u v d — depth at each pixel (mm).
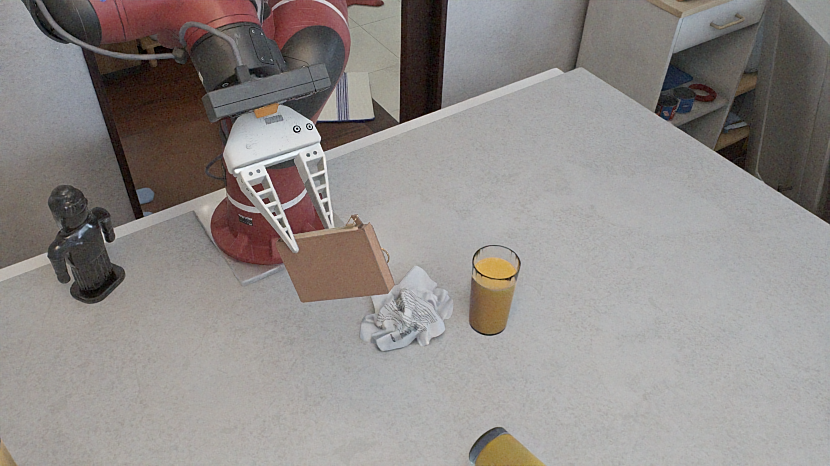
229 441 963
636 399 1028
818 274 1219
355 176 1380
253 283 1172
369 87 3043
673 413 1013
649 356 1084
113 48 2909
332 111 2909
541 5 2146
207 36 739
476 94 2219
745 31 2252
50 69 1467
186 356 1063
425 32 2017
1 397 1004
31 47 1421
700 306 1160
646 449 970
